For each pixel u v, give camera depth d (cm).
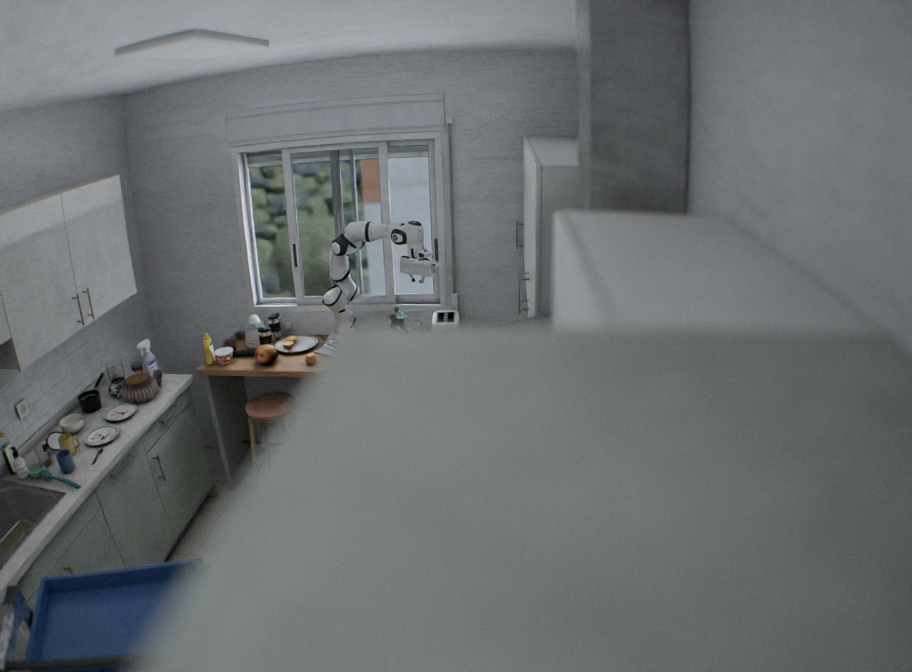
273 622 24.8
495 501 33.1
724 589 25.4
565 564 28.2
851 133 58.0
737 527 29.4
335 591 26.8
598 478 34.6
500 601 26.1
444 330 56.6
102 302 289.4
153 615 155.9
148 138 344.1
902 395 41.0
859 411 39.3
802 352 49.7
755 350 50.5
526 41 259.2
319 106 329.9
